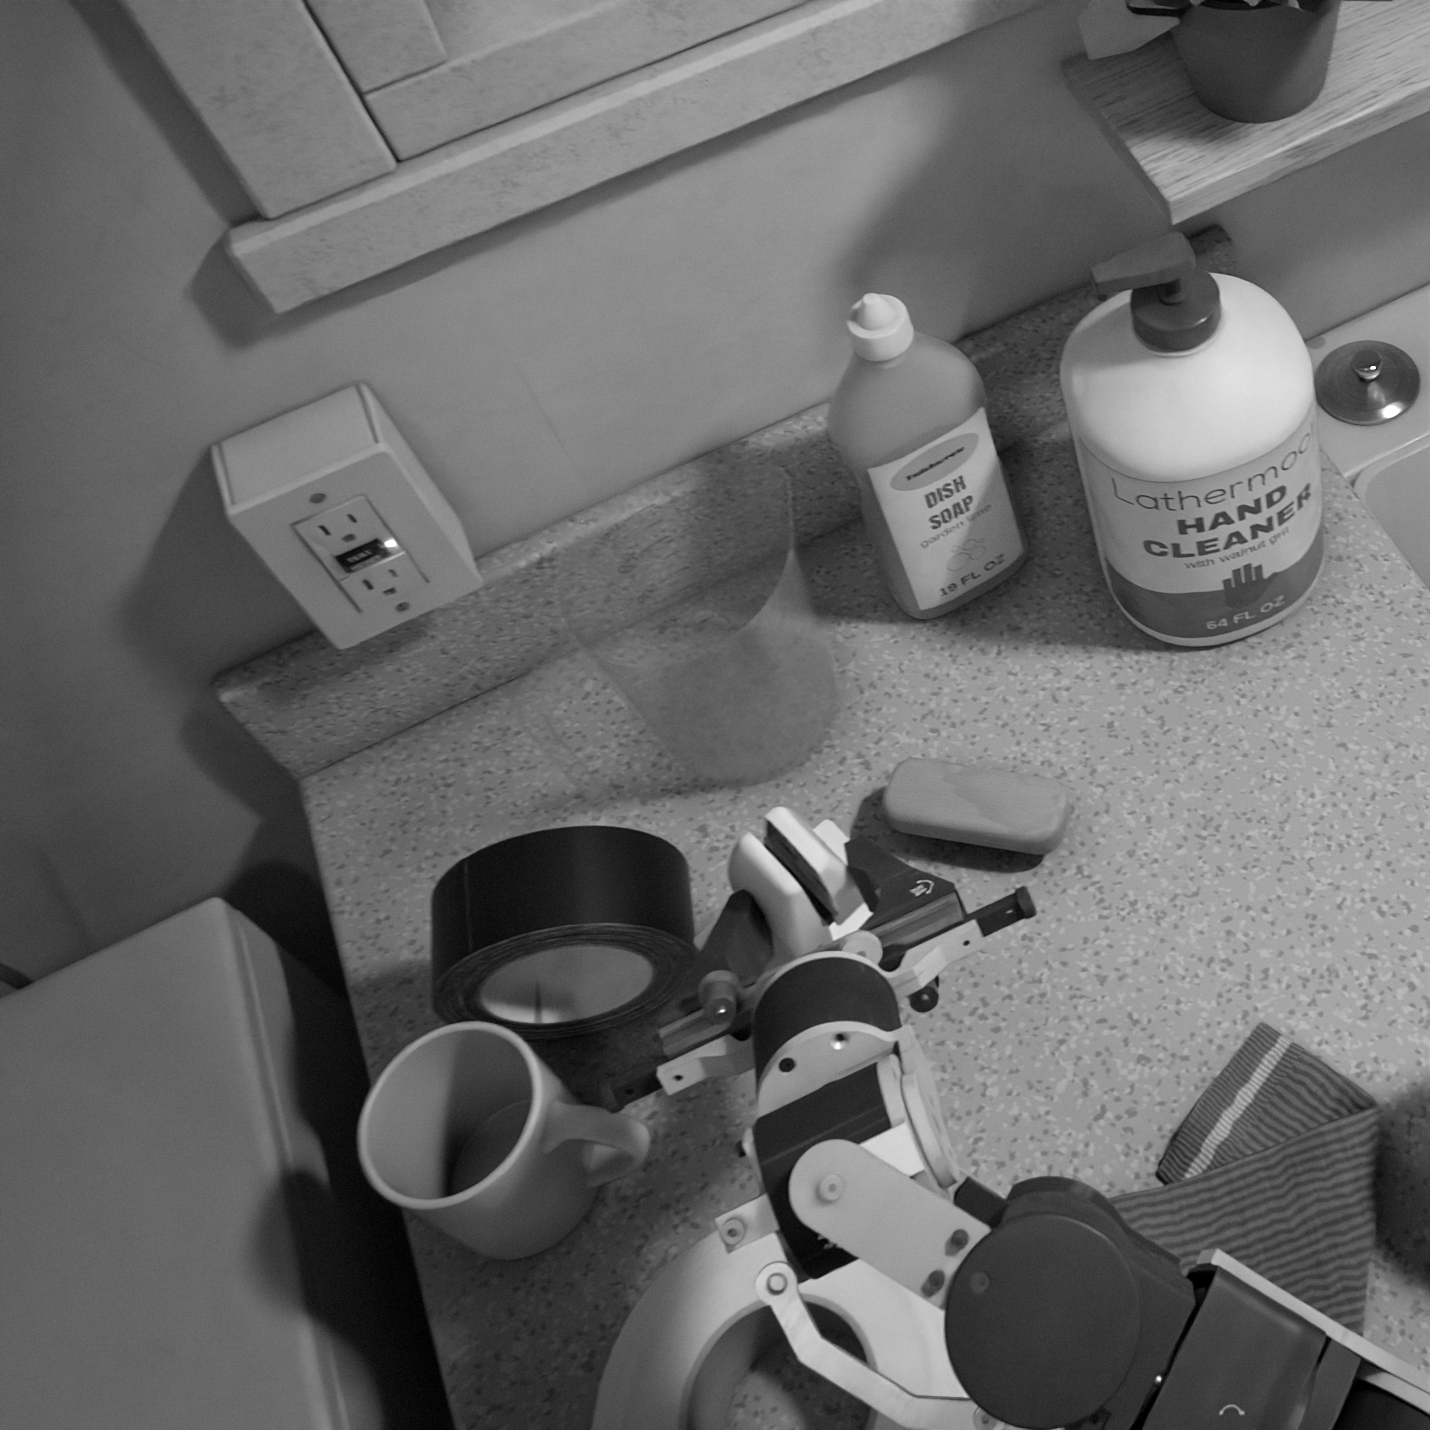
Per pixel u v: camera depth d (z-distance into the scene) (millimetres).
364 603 924
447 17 818
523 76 818
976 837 952
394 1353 930
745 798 1006
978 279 1056
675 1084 727
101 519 878
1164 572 979
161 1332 850
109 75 738
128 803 1011
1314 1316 640
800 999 697
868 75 920
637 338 963
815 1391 823
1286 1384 611
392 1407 897
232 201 800
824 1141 613
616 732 1038
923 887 771
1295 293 1207
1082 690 1031
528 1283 860
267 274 810
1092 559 1084
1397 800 975
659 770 1021
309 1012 1034
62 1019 948
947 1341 597
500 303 905
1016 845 950
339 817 1018
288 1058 972
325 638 983
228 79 750
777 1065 672
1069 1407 595
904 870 788
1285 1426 607
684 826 998
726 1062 723
